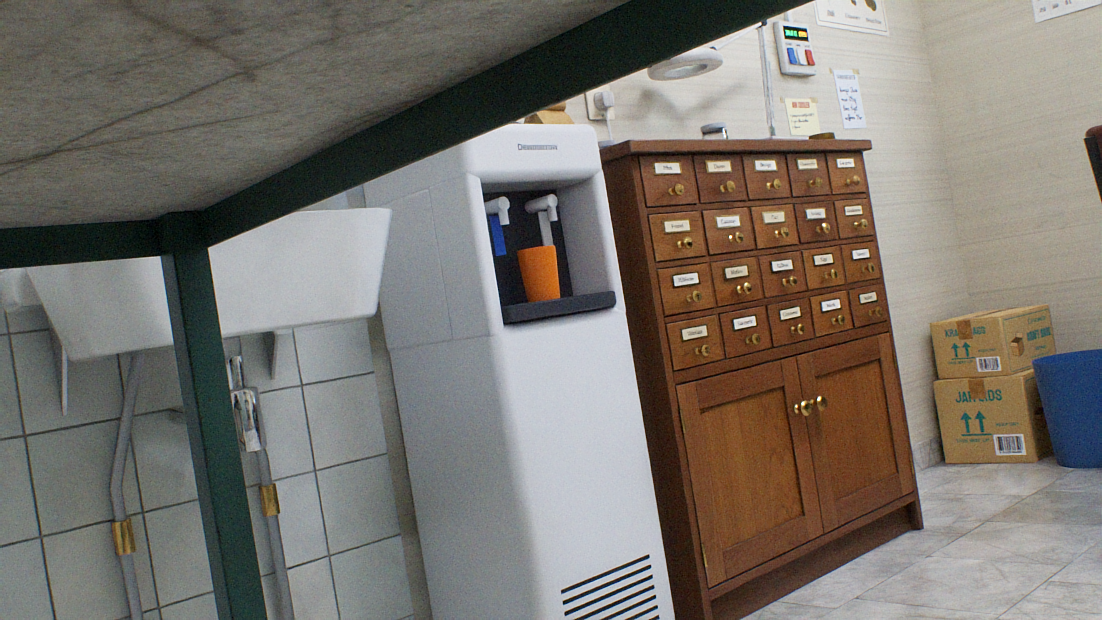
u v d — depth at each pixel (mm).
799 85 2840
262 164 653
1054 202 3113
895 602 1894
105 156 555
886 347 2358
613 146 1864
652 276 1857
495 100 499
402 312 1755
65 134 494
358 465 1775
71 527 1452
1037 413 2914
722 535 1909
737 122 2629
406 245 1722
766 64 2530
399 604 1795
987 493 2614
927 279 3190
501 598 1631
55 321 1290
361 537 1761
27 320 1446
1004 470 2847
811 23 2921
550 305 1633
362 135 596
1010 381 2893
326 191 636
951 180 3360
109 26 356
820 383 2175
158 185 664
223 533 775
